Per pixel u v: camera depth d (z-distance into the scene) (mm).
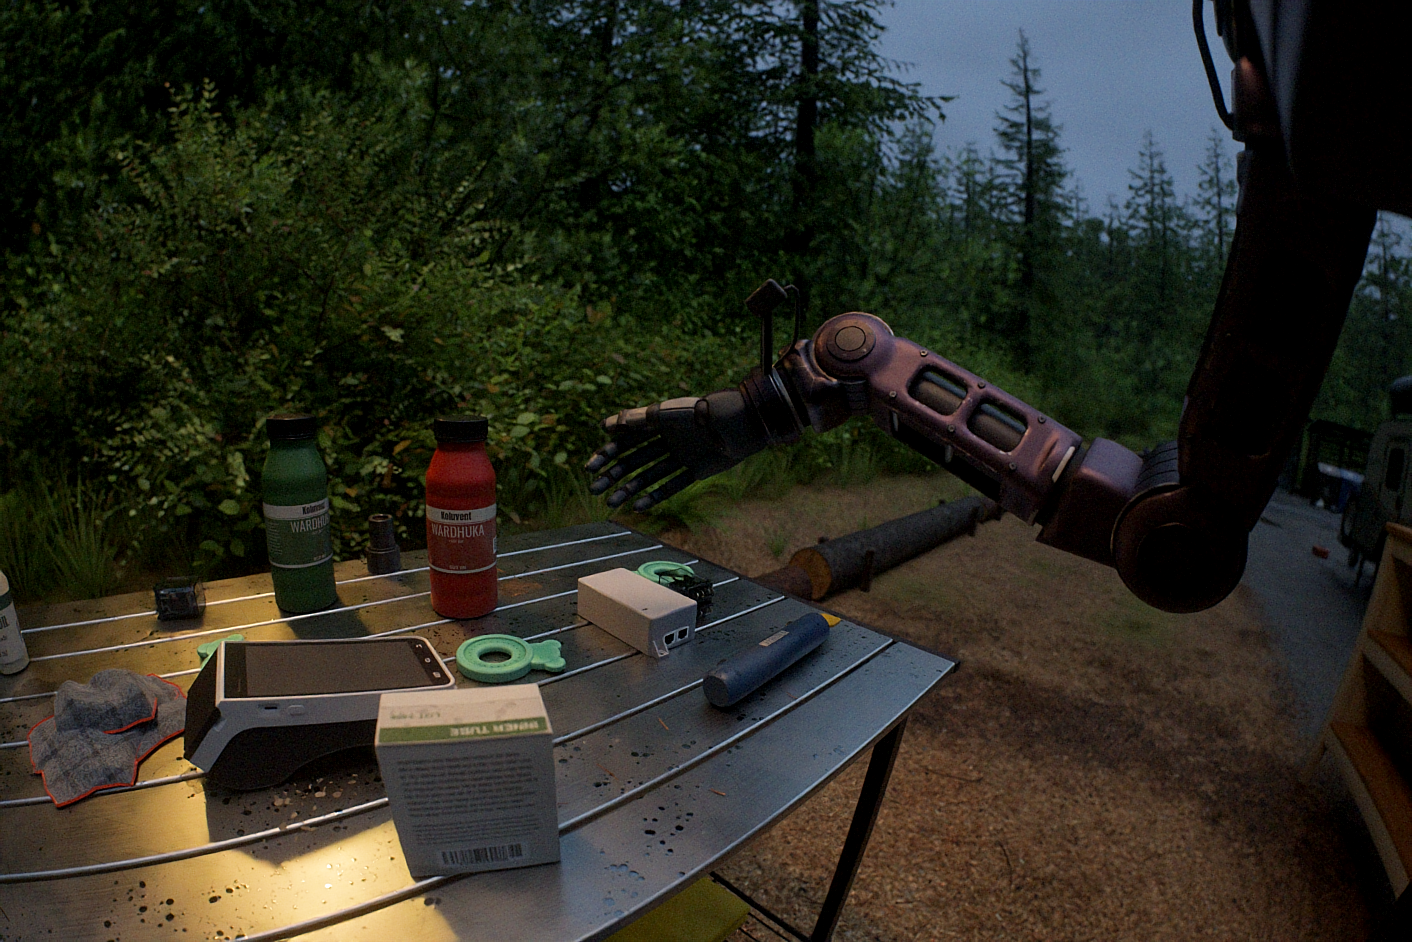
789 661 498
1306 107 51
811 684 493
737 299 7985
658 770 365
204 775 259
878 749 543
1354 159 54
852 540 2741
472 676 442
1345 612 2415
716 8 6906
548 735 252
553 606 605
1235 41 123
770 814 329
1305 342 167
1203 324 17830
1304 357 162
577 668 487
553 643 508
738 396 426
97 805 186
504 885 250
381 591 580
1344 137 50
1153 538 258
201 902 169
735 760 382
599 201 9149
